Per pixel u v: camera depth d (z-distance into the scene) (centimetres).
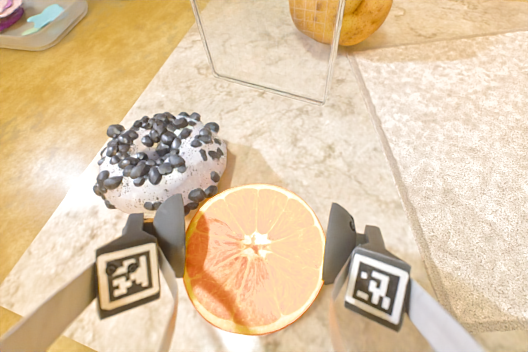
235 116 21.2
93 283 8.4
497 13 25.0
